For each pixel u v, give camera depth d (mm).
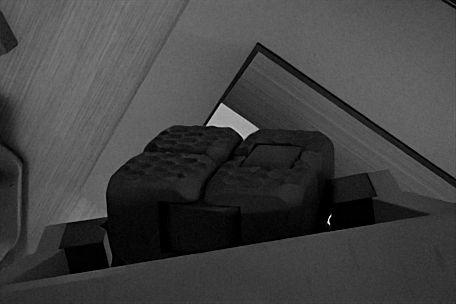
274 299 150
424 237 161
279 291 152
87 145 569
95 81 540
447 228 163
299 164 203
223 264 164
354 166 467
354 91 477
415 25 446
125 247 202
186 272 164
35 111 569
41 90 558
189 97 517
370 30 455
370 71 468
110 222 202
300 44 474
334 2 454
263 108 464
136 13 504
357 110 483
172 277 163
